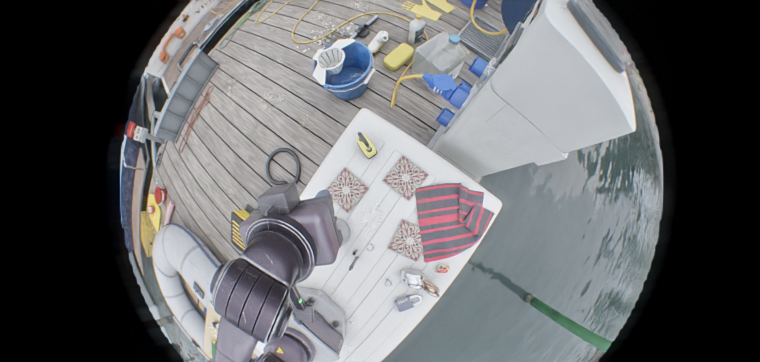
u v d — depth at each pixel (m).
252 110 1.255
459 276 1.641
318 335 0.489
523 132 0.424
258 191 1.225
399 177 0.657
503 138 0.507
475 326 1.612
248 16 1.315
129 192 1.098
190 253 0.927
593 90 0.188
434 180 0.668
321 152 1.238
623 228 1.652
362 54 1.087
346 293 0.645
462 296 1.630
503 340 1.598
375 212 0.659
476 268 1.644
